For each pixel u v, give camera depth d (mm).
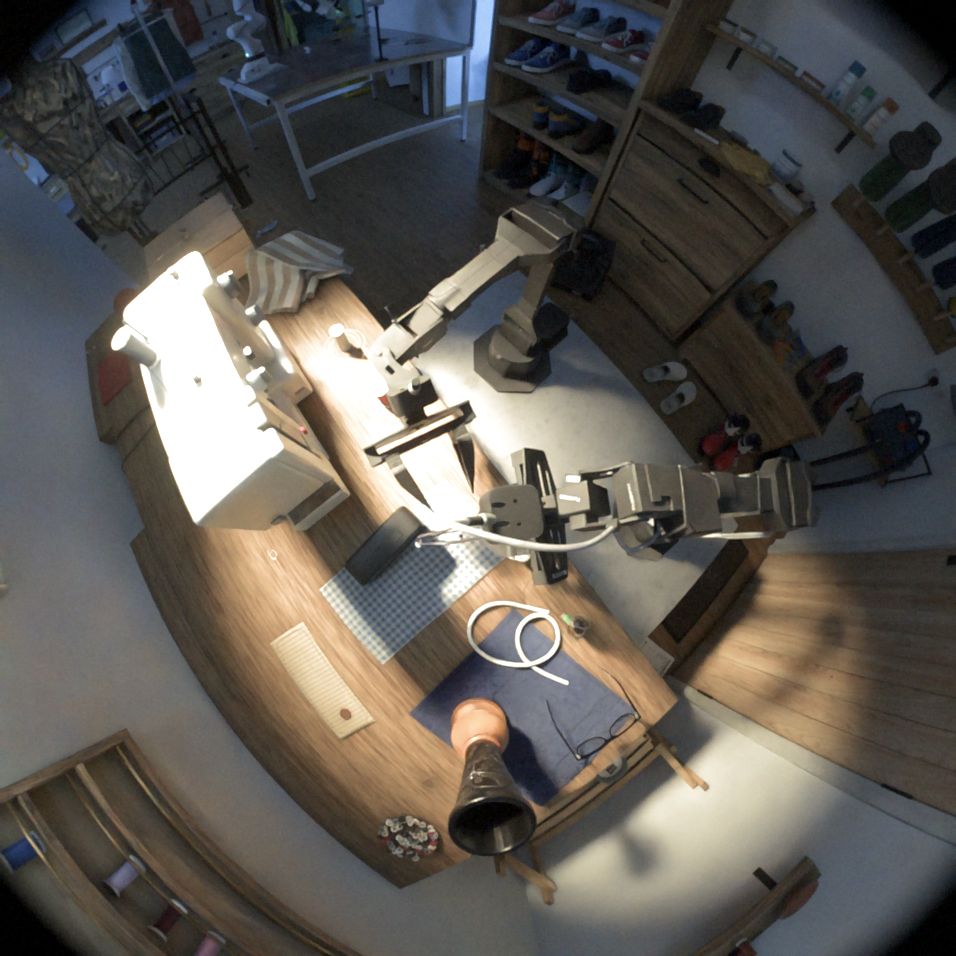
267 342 490
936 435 700
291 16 1315
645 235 1209
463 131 1721
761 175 647
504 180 1636
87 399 530
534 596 552
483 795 262
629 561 766
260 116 1868
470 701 494
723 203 830
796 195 698
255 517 335
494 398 816
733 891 315
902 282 565
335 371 600
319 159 1699
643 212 1128
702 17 370
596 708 516
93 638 306
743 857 382
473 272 407
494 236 1607
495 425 803
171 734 332
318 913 249
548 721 506
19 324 315
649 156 904
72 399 473
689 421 1480
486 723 433
